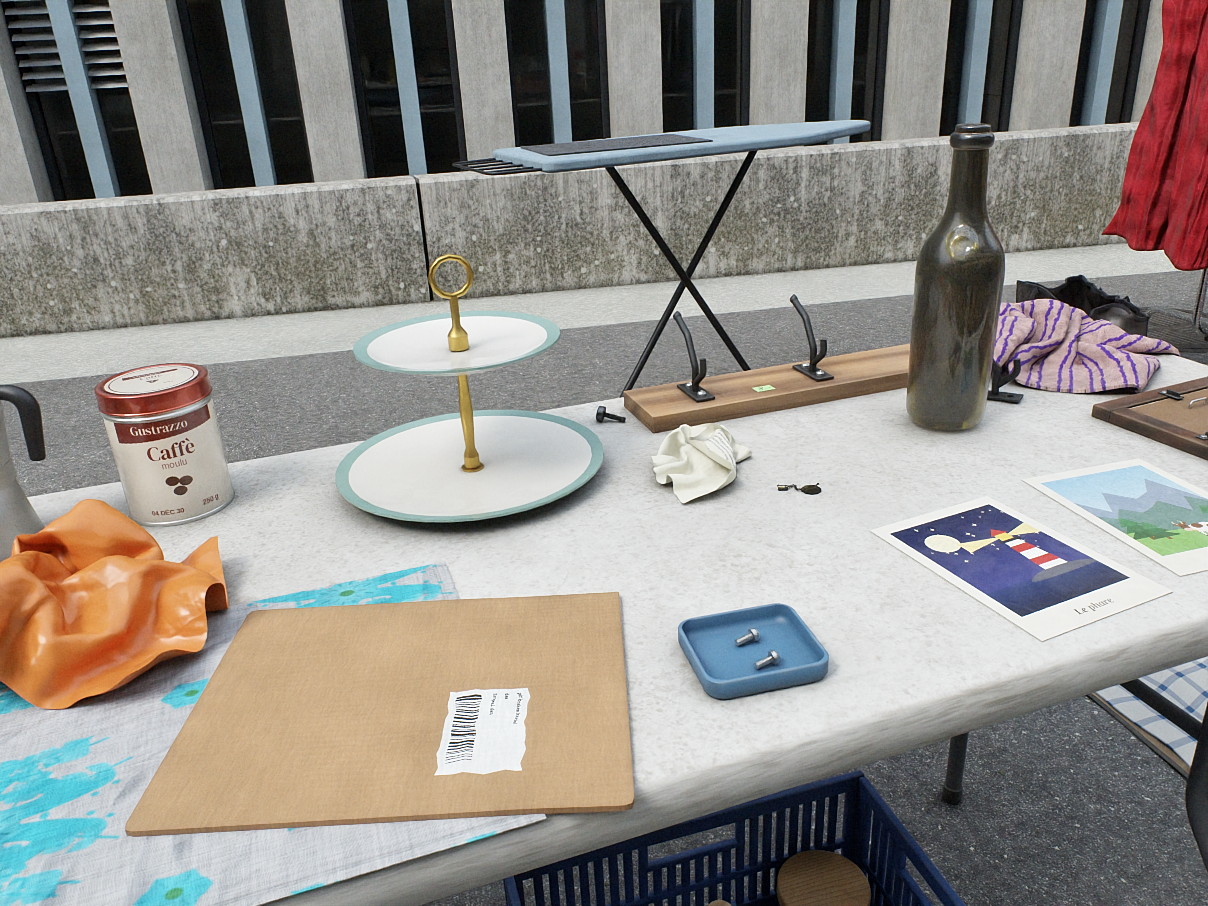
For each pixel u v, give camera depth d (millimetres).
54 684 618
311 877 479
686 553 766
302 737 572
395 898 498
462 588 732
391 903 499
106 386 832
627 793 519
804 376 1090
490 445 973
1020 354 1099
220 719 591
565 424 993
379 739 567
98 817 524
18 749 580
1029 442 937
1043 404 1028
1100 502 811
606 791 521
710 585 719
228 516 866
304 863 488
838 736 570
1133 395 1003
